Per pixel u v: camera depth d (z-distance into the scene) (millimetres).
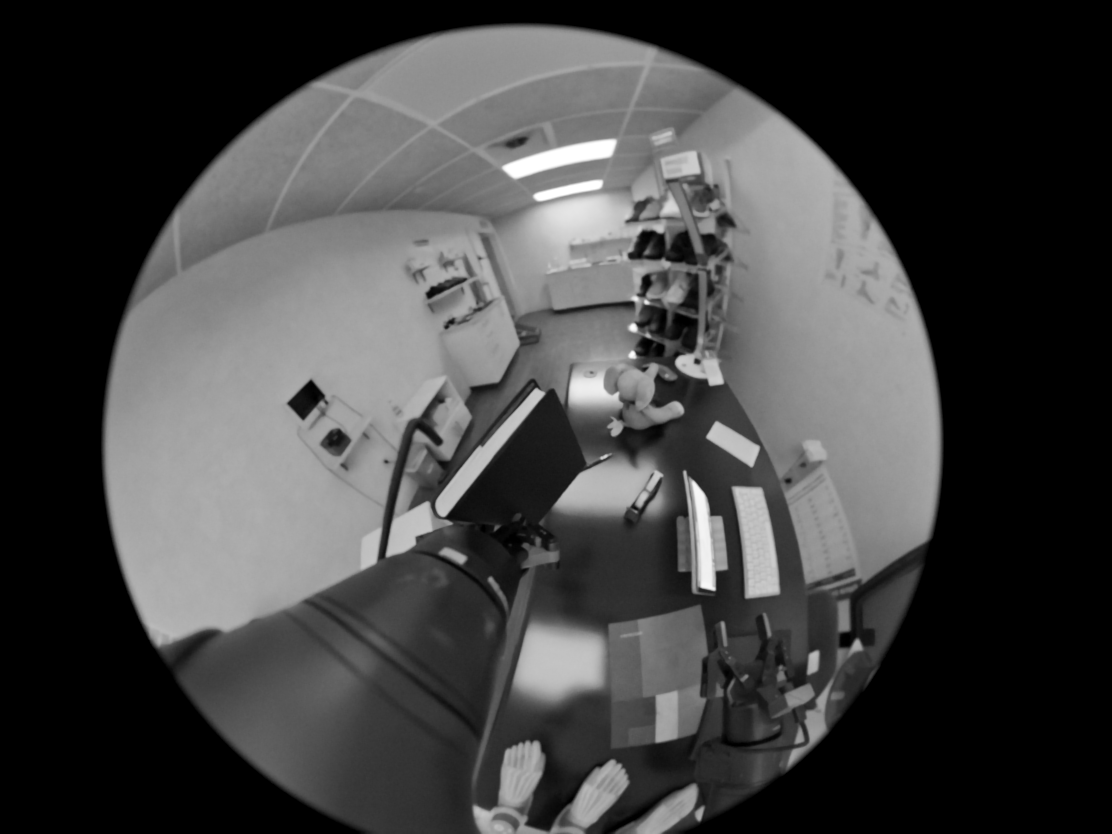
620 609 353
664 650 261
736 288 913
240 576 434
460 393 2550
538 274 3915
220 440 452
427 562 77
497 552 118
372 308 1336
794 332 520
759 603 223
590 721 202
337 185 453
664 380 752
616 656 288
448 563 89
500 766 145
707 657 132
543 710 241
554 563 152
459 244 2274
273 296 602
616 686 243
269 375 705
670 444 569
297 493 889
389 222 1216
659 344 1169
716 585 299
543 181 1642
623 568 409
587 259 3415
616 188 2082
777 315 611
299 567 804
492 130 508
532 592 437
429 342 2018
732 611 246
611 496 535
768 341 761
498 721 235
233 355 471
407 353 1760
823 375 390
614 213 2502
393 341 1594
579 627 354
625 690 231
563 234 3103
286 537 773
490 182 1377
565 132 599
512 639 899
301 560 830
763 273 586
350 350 1225
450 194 1380
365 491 1382
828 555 294
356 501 1300
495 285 3352
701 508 358
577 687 264
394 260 1415
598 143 737
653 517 459
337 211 700
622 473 566
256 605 459
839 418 324
